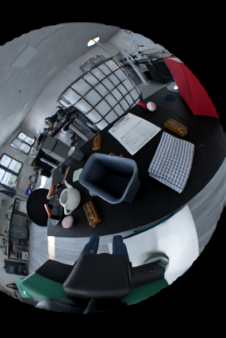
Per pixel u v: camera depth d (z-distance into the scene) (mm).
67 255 1101
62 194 542
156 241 229
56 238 1498
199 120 115
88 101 1026
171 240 172
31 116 5252
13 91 1528
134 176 219
